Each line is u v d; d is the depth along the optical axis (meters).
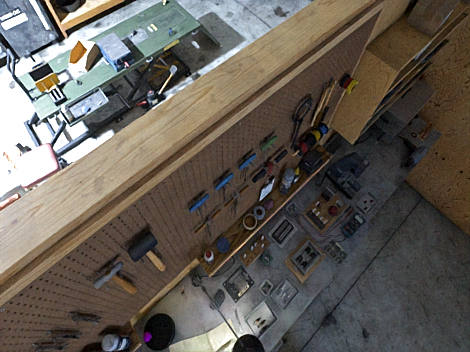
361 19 1.050
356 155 1.912
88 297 0.944
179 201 0.965
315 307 2.533
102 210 0.703
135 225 0.855
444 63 2.173
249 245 1.873
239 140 0.991
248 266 1.795
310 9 1.014
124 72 3.099
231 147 0.982
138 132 0.770
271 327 1.657
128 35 3.333
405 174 2.207
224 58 3.954
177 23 3.435
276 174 1.662
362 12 1.058
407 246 2.781
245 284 1.641
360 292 2.590
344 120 1.739
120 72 3.064
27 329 0.799
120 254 0.908
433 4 1.375
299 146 1.456
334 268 1.808
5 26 3.522
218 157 0.959
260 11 4.428
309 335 2.434
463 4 1.539
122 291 1.126
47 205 0.674
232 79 0.859
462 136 2.355
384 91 1.417
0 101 3.590
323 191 1.967
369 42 1.392
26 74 3.045
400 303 2.550
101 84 2.994
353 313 2.512
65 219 0.658
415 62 1.594
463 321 2.486
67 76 3.033
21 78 3.018
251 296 1.732
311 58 0.960
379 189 2.148
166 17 3.486
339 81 1.369
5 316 0.688
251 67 0.882
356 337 2.428
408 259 2.725
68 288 0.814
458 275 2.660
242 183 1.322
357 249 2.766
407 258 2.729
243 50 0.917
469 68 2.061
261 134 1.099
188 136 0.772
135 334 1.431
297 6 4.488
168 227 1.046
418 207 2.966
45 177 2.675
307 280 1.775
